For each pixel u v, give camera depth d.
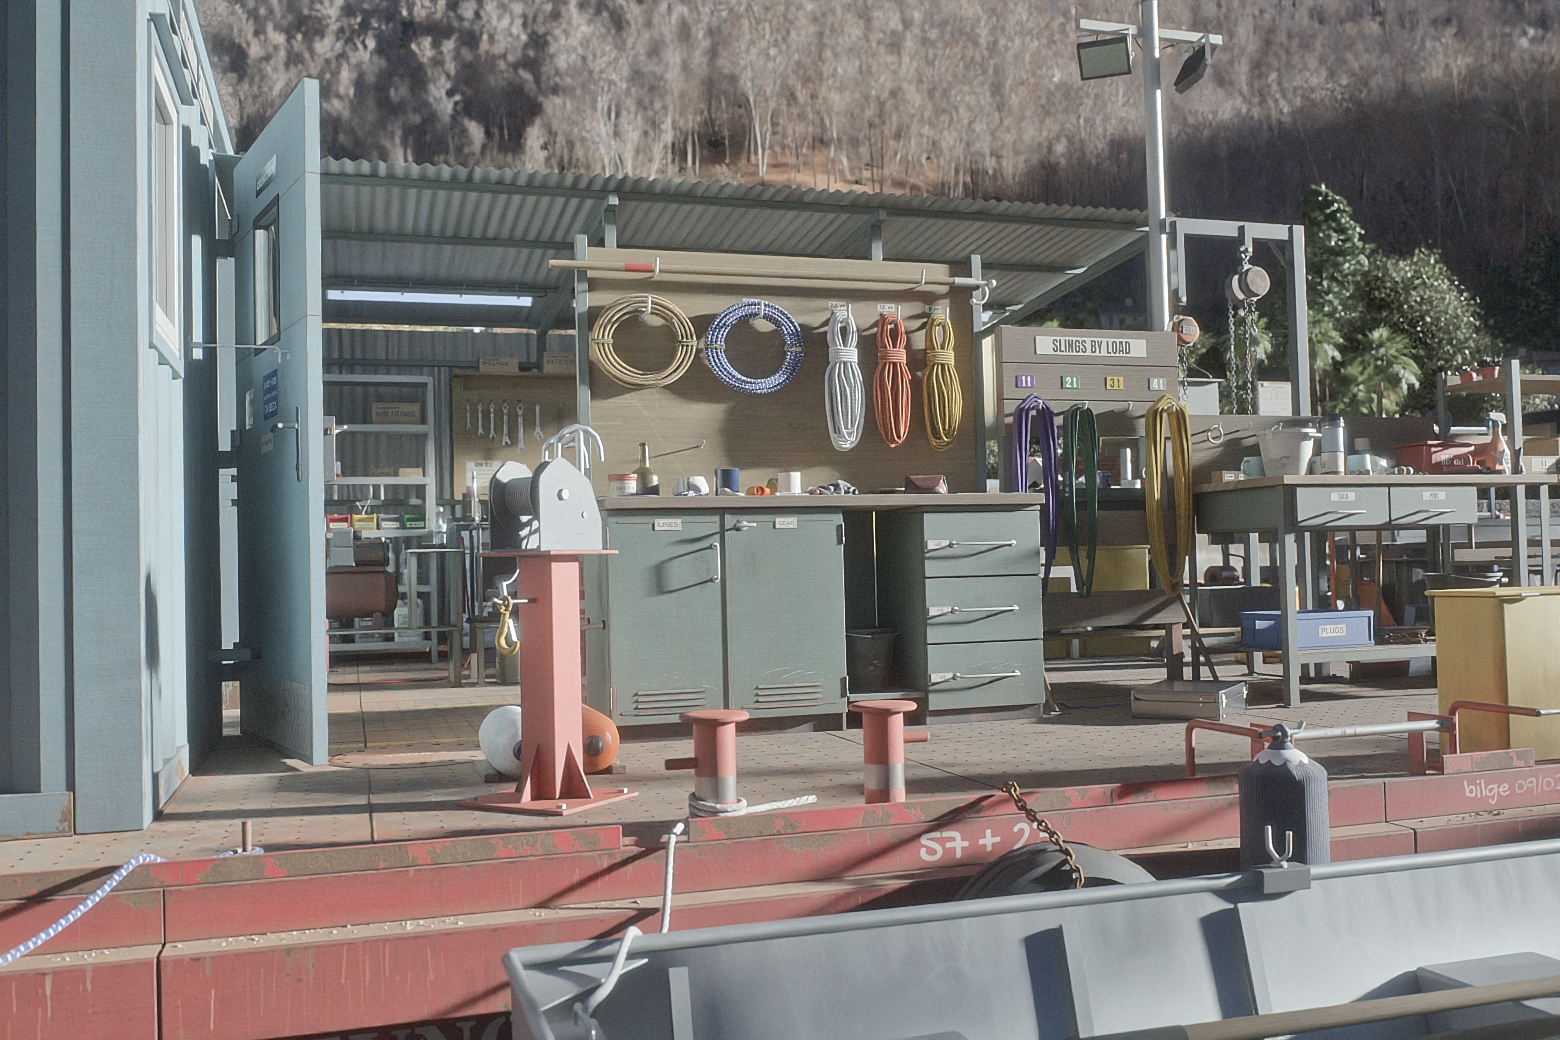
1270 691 5.631
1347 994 2.737
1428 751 3.825
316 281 4.036
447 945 2.555
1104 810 3.100
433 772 3.916
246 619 4.761
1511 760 3.481
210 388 4.877
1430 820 3.342
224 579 5.851
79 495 3.075
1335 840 3.175
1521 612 3.566
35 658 3.043
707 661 4.510
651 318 4.960
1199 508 5.610
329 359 9.057
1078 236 8.189
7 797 3.008
